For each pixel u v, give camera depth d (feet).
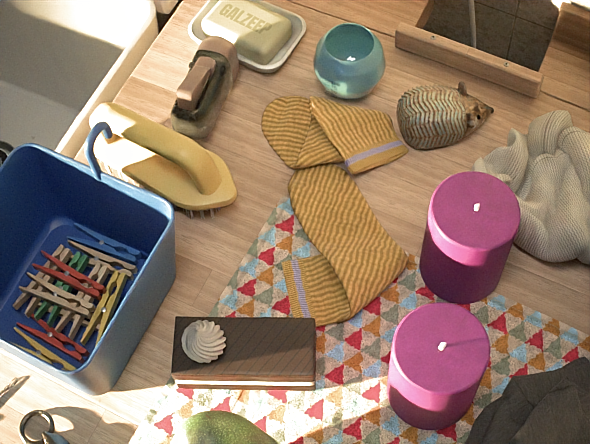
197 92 2.873
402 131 2.991
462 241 2.467
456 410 2.438
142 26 3.481
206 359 2.533
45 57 4.274
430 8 3.387
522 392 2.515
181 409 2.636
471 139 3.028
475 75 3.132
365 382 2.652
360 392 2.639
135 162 2.905
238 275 2.826
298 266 2.813
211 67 2.950
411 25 3.259
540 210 2.728
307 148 2.974
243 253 2.874
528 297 2.763
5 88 4.652
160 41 3.275
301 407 2.626
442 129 2.932
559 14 3.093
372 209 2.925
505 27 3.336
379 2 3.314
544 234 2.703
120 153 2.923
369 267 2.743
